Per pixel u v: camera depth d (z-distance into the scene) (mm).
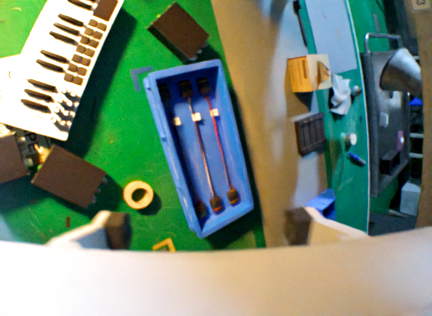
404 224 1759
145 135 566
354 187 1117
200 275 69
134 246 583
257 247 807
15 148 396
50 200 473
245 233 768
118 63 512
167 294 61
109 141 525
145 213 589
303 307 55
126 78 526
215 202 664
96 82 494
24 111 404
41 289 59
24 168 409
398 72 673
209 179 651
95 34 447
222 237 721
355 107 1034
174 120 580
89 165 474
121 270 70
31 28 408
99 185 495
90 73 485
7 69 397
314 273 67
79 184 467
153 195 594
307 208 127
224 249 732
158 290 63
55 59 420
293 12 766
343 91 913
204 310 56
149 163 579
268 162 779
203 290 63
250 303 58
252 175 749
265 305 57
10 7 377
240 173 680
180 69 534
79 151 495
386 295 54
